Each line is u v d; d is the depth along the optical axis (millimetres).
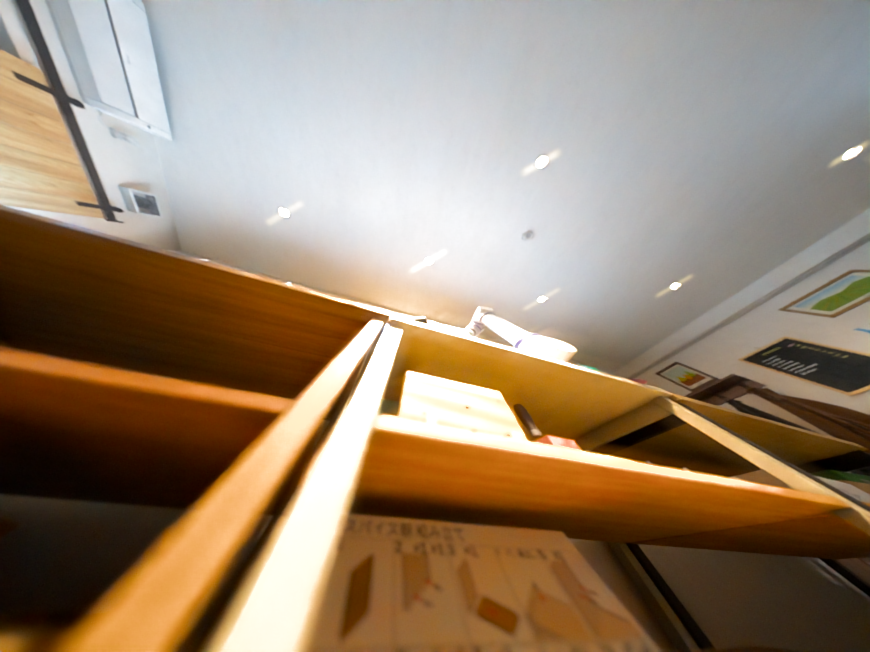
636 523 432
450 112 1354
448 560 247
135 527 376
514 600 224
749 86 1276
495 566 255
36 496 340
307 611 92
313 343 539
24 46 944
